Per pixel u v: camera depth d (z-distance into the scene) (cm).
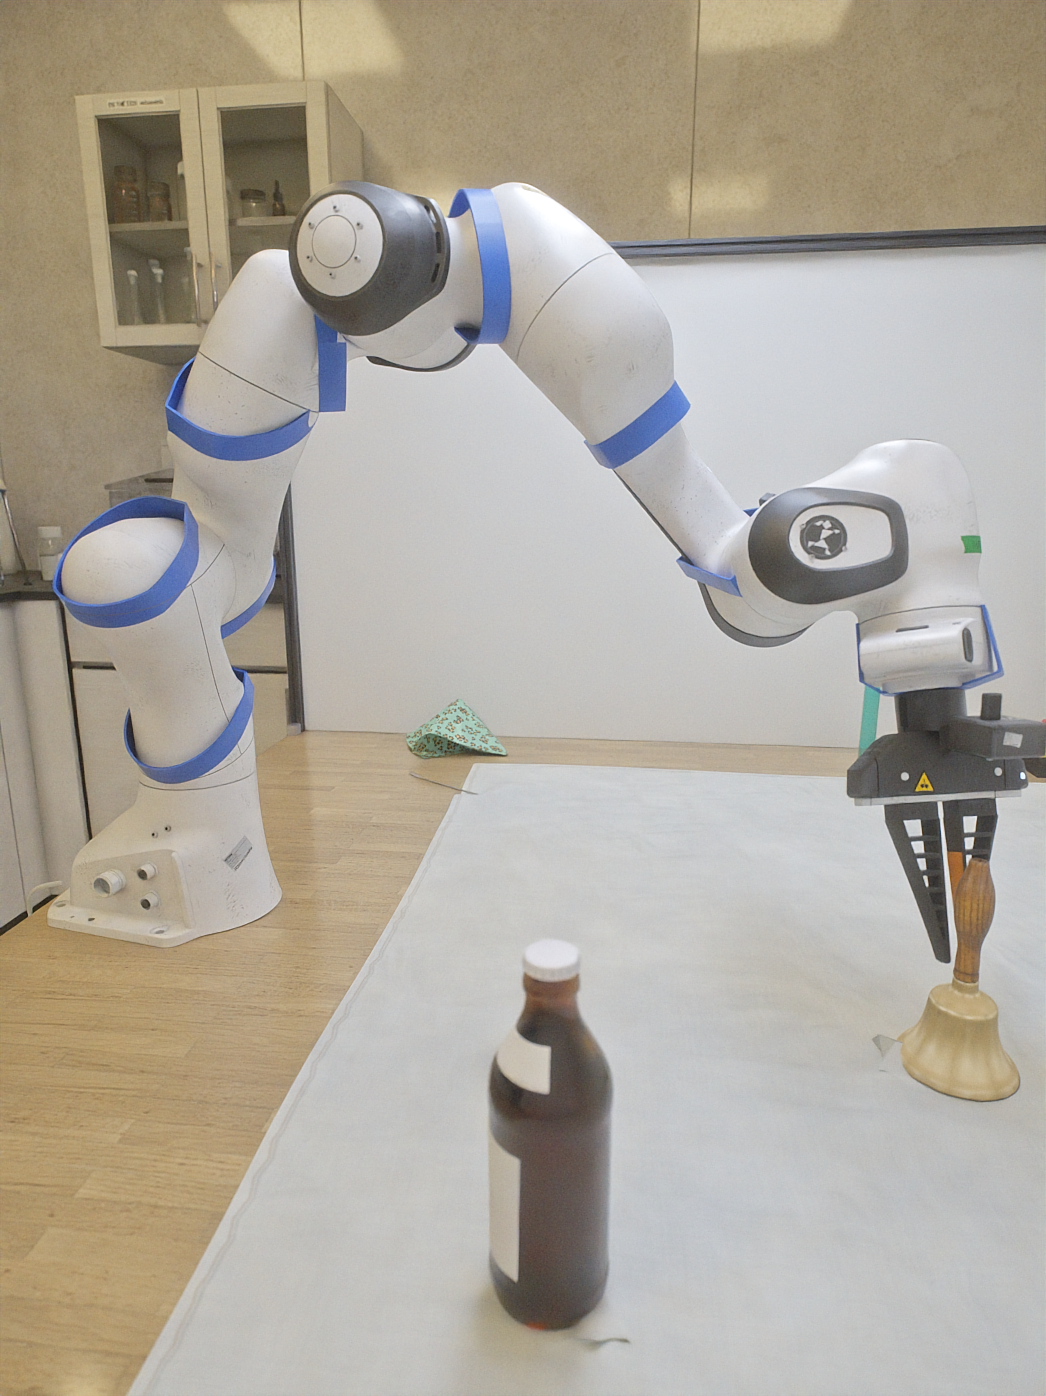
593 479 139.9
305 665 153.6
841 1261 47.2
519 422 139.3
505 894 91.1
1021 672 138.5
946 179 220.0
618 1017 69.5
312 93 206.3
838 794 121.7
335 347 72.0
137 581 69.6
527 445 140.0
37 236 253.0
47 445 267.4
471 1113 58.7
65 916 84.7
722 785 125.6
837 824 110.5
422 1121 57.9
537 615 146.3
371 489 144.9
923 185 220.9
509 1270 42.9
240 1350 42.3
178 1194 52.0
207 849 82.3
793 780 127.8
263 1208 50.8
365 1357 42.0
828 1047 65.6
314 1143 55.9
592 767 134.2
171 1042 66.5
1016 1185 52.4
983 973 75.8
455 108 230.8
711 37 219.5
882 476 62.8
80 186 248.1
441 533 145.1
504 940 81.6
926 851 63.9
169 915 82.8
